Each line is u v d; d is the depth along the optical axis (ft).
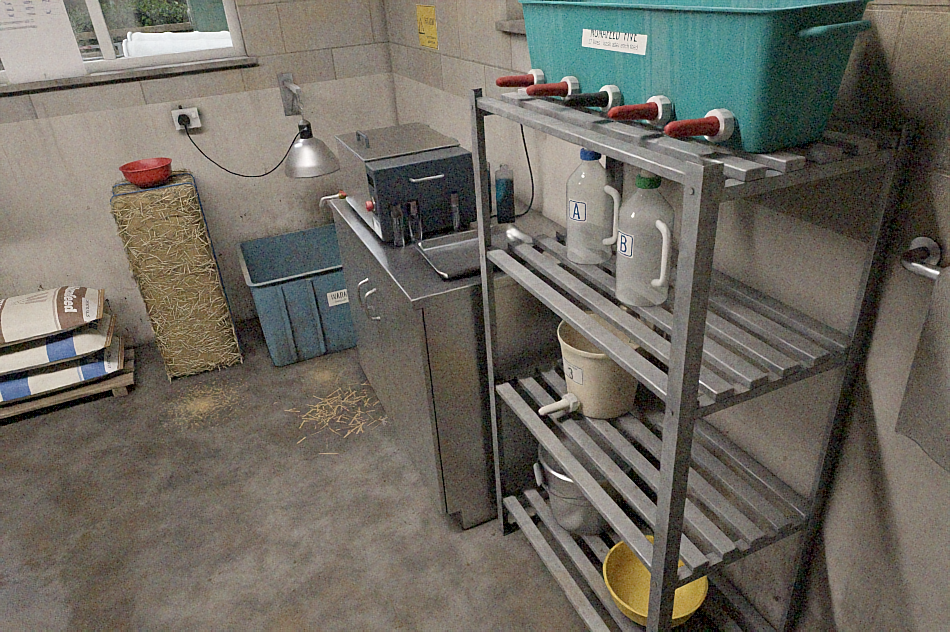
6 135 9.438
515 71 7.139
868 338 3.898
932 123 3.256
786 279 4.364
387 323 7.097
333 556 7.015
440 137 7.353
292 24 10.343
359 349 9.423
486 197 5.439
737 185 2.998
